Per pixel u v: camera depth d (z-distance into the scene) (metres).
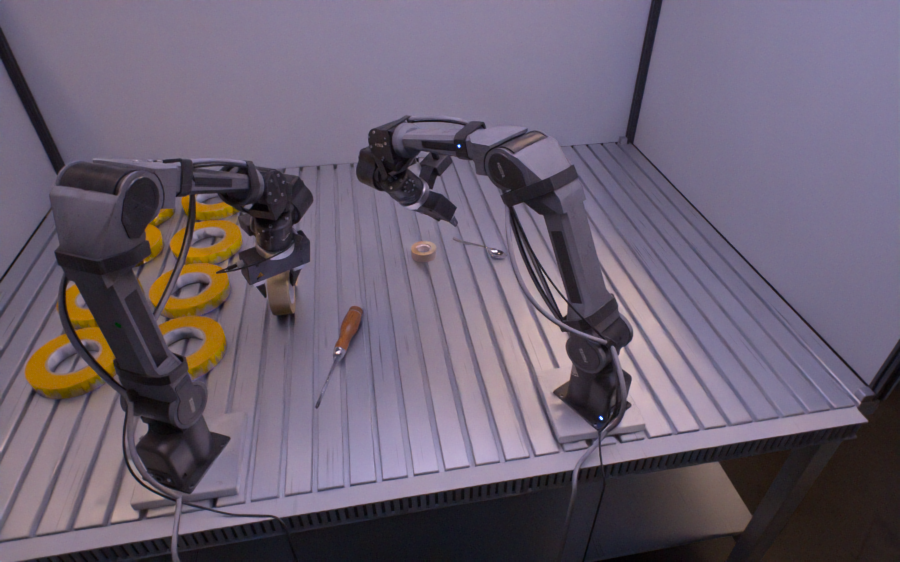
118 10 1.261
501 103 1.555
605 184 1.494
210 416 0.884
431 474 0.830
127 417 0.714
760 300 1.144
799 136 1.048
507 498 1.335
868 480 1.638
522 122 1.601
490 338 1.045
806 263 1.067
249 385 0.956
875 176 0.903
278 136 1.500
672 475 1.384
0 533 0.768
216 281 1.131
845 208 0.966
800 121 1.042
